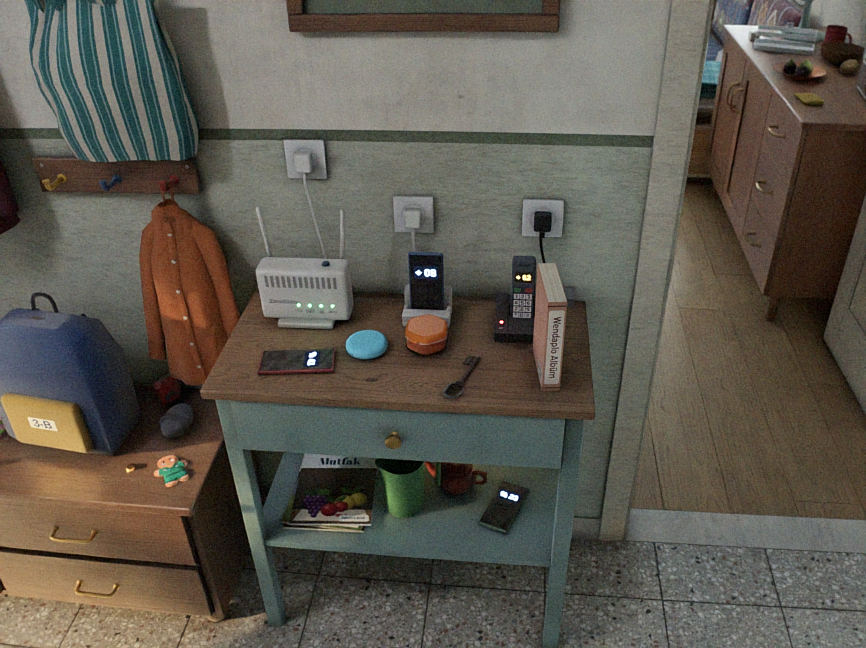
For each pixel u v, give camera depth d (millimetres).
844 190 2642
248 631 1952
